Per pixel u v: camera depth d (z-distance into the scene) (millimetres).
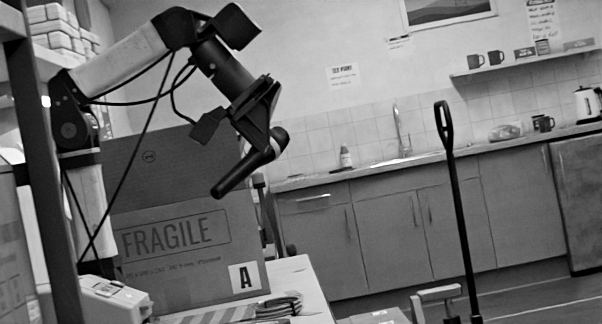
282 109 10734
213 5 10709
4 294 1913
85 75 2773
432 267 10194
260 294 3492
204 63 2747
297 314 2986
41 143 2127
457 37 10751
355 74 10738
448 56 10752
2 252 1949
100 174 2806
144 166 3430
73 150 2775
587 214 10170
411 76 10749
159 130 3395
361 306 10254
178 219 3481
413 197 10182
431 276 10195
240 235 3488
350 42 10735
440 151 10587
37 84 2128
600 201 10170
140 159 3421
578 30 10769
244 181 3479
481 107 10754
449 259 10195
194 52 2753
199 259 3484
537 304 9314
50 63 3080
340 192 10171
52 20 3422
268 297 3426
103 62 2771
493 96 10755
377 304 10256
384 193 10177
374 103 10737
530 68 10767
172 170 3443
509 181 10194
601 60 10767
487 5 10739
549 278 10278
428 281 10195
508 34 10759
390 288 10190
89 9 9267
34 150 2127
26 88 2125
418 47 10746
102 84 2773
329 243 10176
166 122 10718
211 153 3437
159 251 3480
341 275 10182
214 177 3465
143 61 2763
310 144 10733
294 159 10732
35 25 3418
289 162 10732
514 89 10757
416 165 10268
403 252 10188
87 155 2771
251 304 3296
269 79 2743
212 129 2739
